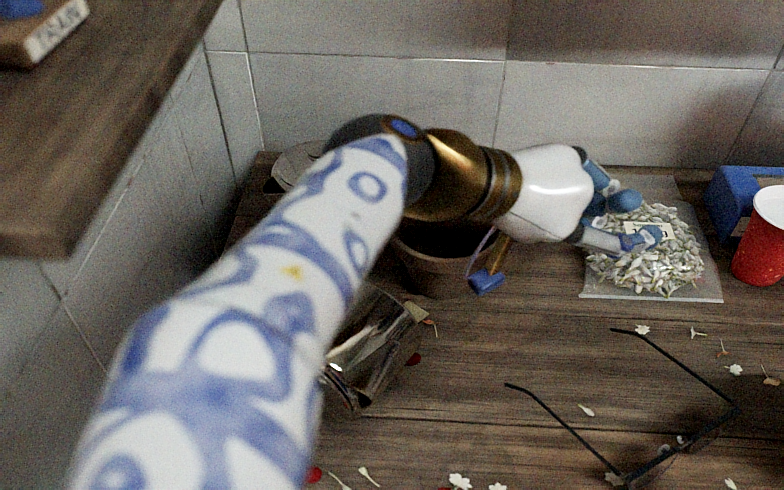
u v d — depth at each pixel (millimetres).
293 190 369
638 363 676
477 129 889
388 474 589
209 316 252
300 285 290
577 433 618
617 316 721
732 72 800
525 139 896
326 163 389
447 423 625
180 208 773
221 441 220
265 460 225
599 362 677
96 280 583
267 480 222
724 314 723
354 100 865
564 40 783
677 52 785
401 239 705
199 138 824
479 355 682
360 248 342
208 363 238
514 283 755
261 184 880
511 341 695
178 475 209
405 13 769
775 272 724
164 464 211
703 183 886
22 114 304
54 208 258
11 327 464
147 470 210
